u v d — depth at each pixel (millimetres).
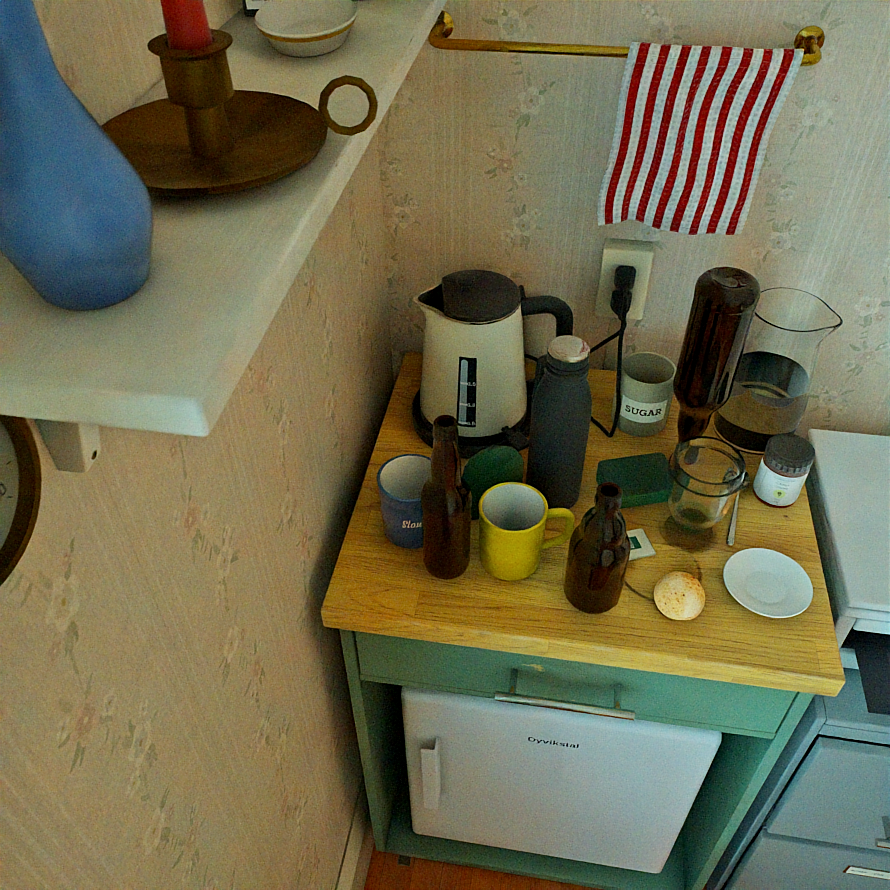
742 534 1066
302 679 1057
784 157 1072
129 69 509
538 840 1423
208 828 782
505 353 1087
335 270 1007
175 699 676
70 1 445
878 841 1157
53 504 479
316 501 1033
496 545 972
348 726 1374
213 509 712
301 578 1003
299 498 960
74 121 308
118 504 552
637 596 997
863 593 1034
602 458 1170
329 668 1197
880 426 1337
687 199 1042
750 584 1003
